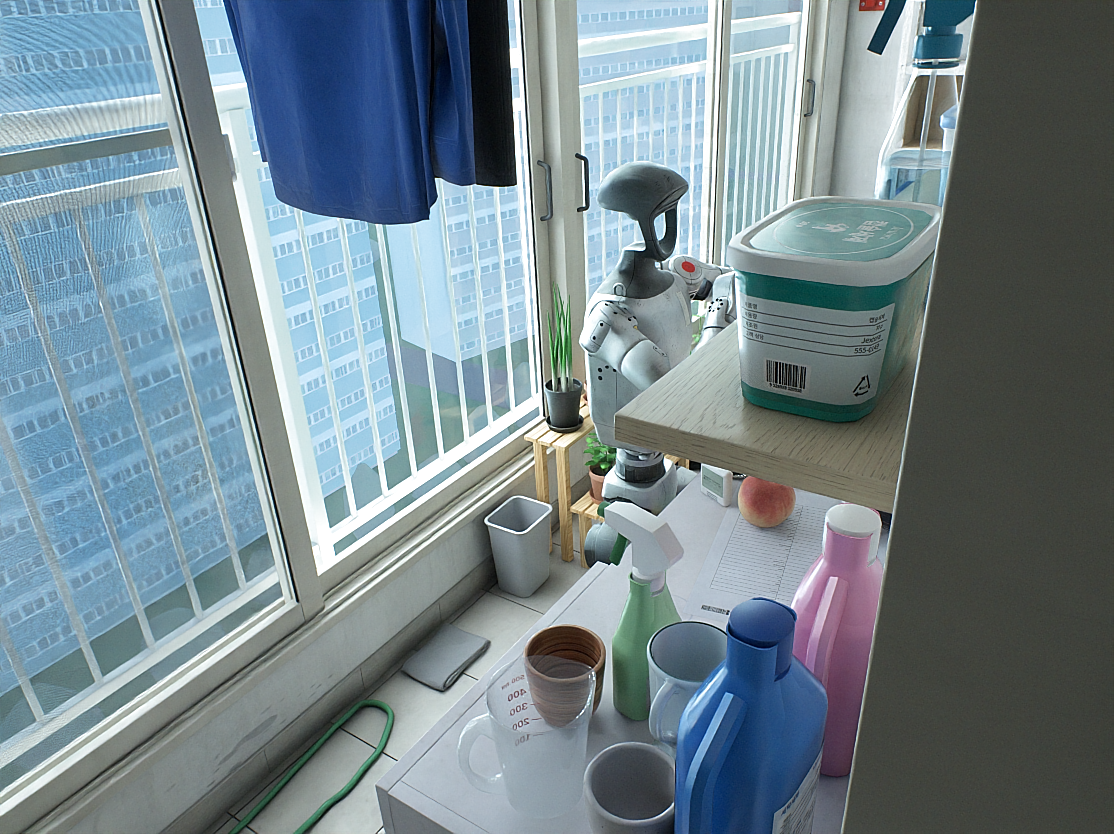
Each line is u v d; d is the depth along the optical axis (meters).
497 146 1.312
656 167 1.301
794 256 0.481
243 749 1.860
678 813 0.681
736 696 0.615
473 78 1.278
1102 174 0.240
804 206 0.593
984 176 0.257
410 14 1.148
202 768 1.774
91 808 1.558
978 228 0.264
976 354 0.279
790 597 1.083
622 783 0.800
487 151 1.320
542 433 2.464
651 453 1.474
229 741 1.820
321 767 1.943
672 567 1.151
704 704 0.638
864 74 4.195
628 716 0.912
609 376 1.398
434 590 2.323
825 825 0.790
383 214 1.335
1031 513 0.290
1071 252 0.252
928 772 0.359
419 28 1.149
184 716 1.712
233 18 1.356
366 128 1.304
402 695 2.133
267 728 1.907
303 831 1.780
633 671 0.878
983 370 0.280
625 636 0.875
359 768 1.921
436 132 1.216
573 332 2.638
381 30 1.207
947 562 0.315
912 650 0.339
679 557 0.834
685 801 0.604
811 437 0.508
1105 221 0.244
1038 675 0.313
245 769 1.867
